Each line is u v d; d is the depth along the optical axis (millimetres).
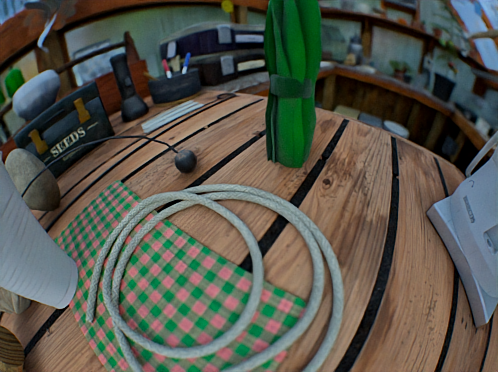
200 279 108
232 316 89
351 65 1239
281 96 141
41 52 193
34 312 53
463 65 541
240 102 360
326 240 118
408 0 552
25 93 103
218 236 134
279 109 154
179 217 149
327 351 64
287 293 98
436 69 850
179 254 122
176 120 317
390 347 56
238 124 276
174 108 372
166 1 481
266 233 135
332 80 1434
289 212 139
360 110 1833
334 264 104
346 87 1770
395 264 99
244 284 105
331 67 1207
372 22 980
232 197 157
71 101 196
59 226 140
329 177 175
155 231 137
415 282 83
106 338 67
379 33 1065
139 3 396
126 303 90
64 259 89
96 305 84
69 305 77
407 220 125
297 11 80
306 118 152
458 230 81
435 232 108
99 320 75
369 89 1593
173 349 68
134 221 138
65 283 79
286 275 109
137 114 359
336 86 1849
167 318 86
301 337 77
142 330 78
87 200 172
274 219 143
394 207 139
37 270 53
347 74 1273
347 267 107
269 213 147
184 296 99
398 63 1021
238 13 839
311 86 132
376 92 1556
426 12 497
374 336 66
